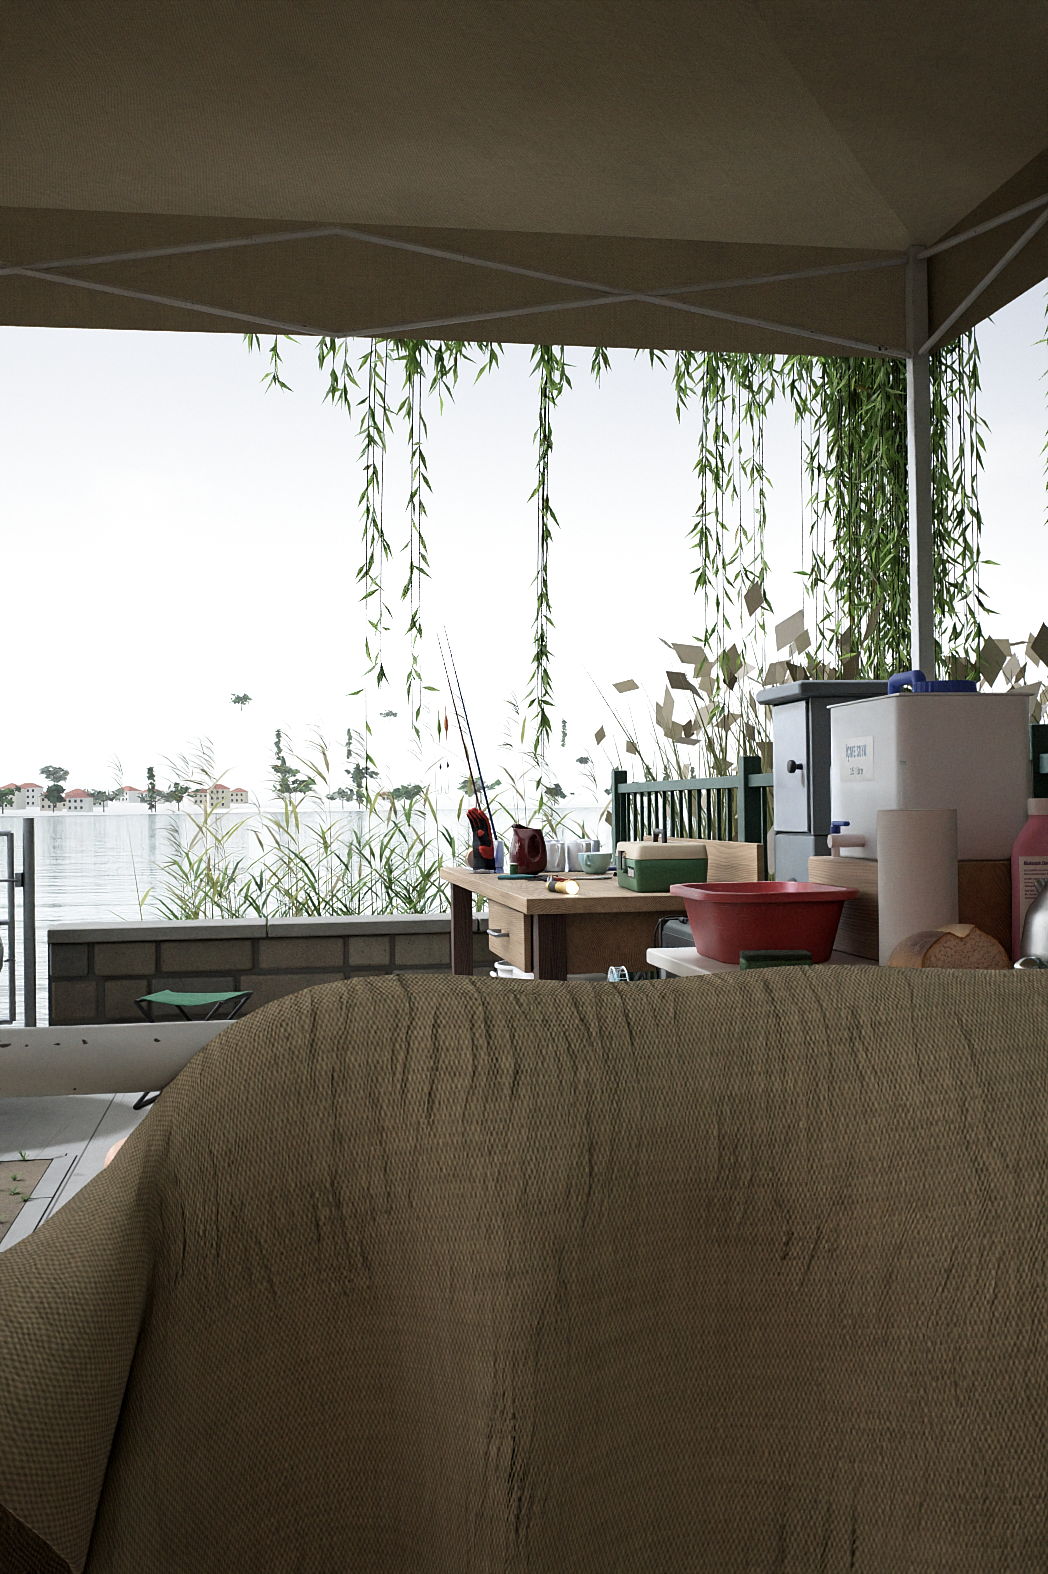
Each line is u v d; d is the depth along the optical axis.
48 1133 4.844
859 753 2.389
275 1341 0.383
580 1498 0.369
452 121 2.320
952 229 2.639
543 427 8.081
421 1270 0.374
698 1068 0.391
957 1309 0.373
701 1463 0.393
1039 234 2.345
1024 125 2.266
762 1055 0.395
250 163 2.383
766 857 4.618
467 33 2.179
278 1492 0.394
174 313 2.532
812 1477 0.388
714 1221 0.387
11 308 2.491
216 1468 0.380
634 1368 0.383
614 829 6.532
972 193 2.508
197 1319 0.368
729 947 2.247
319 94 2.250
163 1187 0.366
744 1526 0.392
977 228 2.467
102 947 6.211
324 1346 0.388
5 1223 3.790
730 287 2.694
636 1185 0.377
